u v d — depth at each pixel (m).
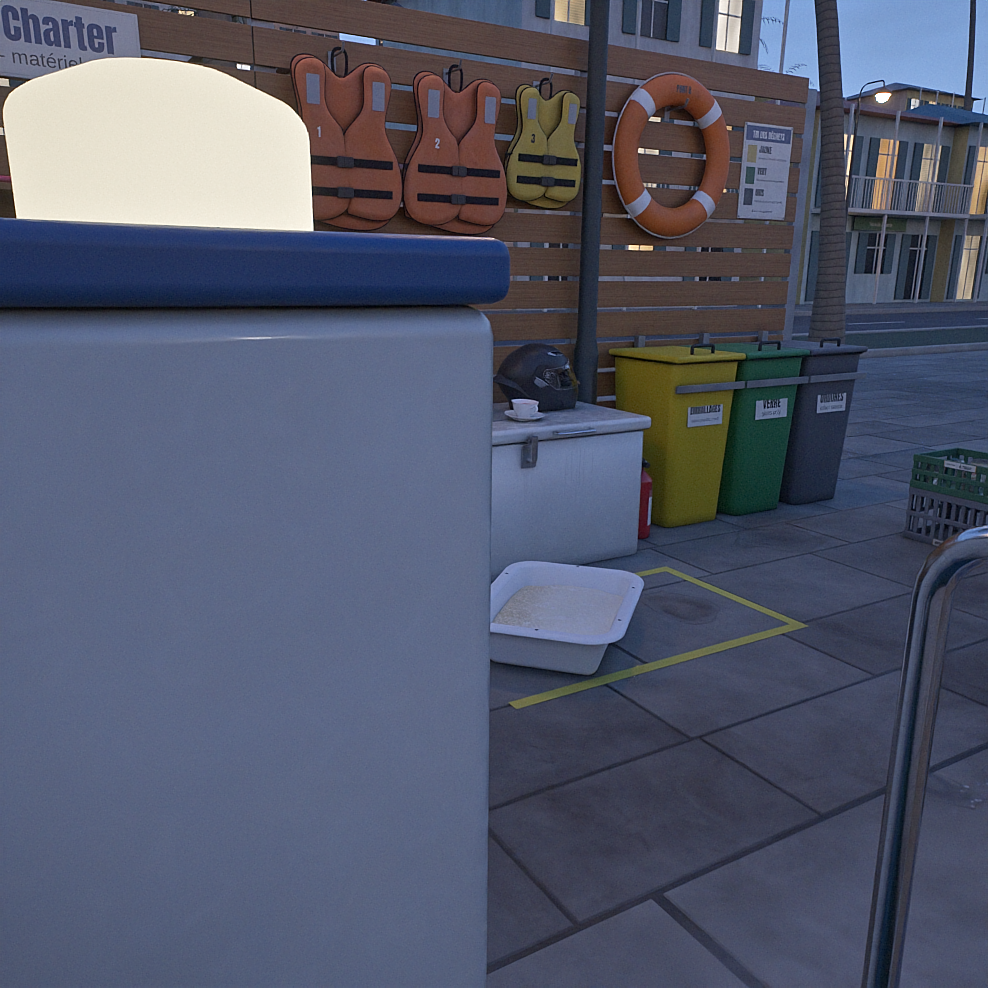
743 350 3.900
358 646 0.544
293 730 0.533
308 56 2.959
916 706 0.600
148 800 0.496
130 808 0.492
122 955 0.509
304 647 0.525
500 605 2.646
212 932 0.536
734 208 4.195
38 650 0.448
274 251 0.459
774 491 4.114
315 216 3.086
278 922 0.559
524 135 3.415
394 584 0.547
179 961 0.529
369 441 0.517
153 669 0.481
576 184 3.590
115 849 0.493
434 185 3.275
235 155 0.480
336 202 3.104
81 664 0.460
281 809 0.541
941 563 0.570
